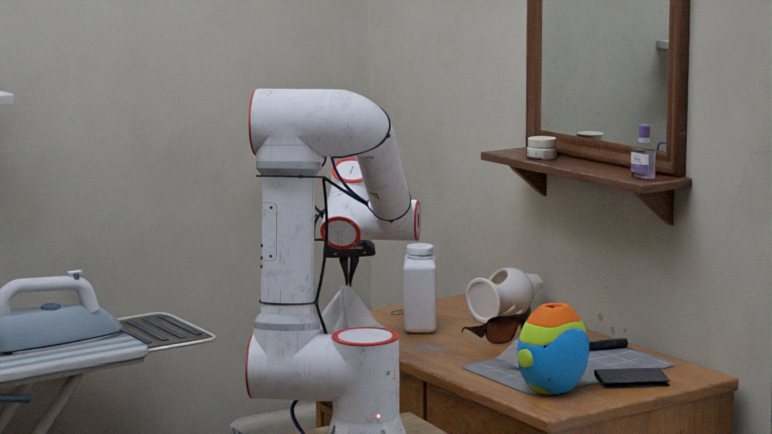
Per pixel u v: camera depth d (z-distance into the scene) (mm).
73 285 3404
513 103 3592
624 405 2907
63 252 3703
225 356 3981
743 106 3004
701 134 3105
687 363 3158
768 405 3036
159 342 3486
